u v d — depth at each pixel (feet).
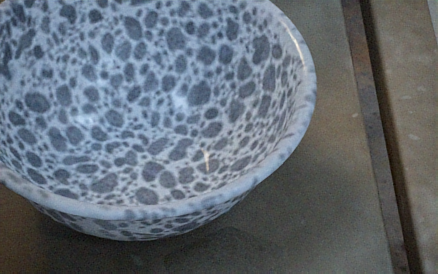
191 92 1.859
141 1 1.835
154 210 1.487
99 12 1.832
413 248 1.741
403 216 1.809
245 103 1.806
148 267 1.674
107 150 1.816
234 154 1.783
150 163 1.800
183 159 1.807
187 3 1.826
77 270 1.668
